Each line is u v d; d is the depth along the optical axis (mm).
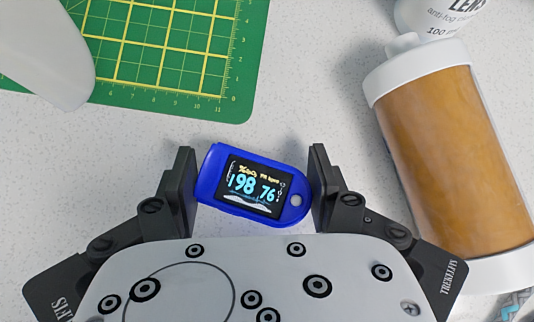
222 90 202
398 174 191
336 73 209
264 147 201
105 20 206
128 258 104
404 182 177
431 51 156
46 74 149
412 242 133
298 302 89
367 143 204
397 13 207
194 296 90
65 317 103
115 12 207
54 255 187
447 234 157
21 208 190
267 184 166
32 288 111
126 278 97
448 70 157
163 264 101
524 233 149
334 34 213
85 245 189
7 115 197
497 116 210
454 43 159
